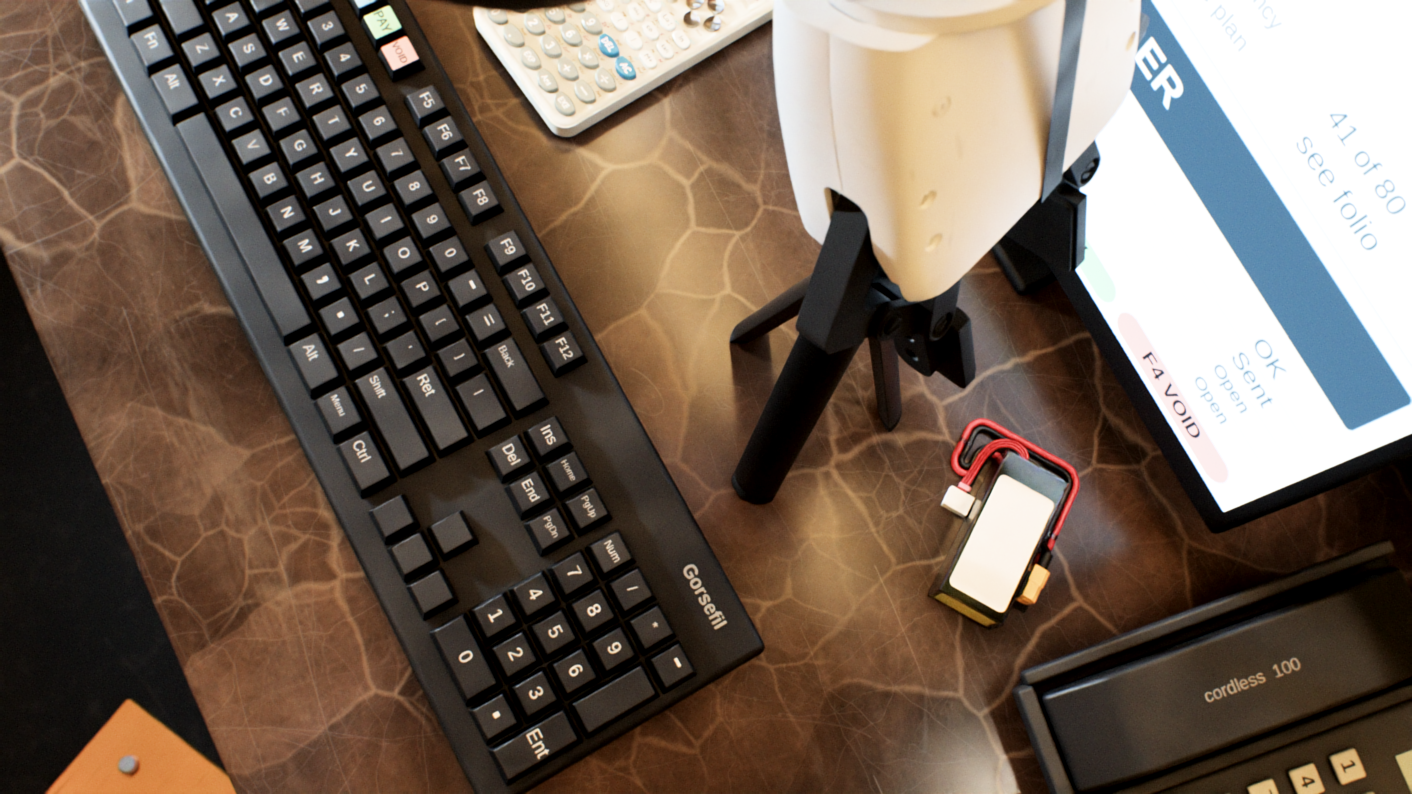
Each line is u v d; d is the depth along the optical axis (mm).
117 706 1341
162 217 578
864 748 553
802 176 320
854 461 588
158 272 571
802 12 270
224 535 544
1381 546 550
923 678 565
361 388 546
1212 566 596
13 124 581
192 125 568
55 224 571
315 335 549
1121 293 547
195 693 526
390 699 534
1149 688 520
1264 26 424
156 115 574
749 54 639
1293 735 536
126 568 1380
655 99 625
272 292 552
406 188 573
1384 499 617
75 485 1396
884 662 565
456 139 582
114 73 580
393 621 528
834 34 265
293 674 532
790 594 568
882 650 566
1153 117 487
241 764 520
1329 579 559
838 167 300
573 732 518
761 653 559
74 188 576
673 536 552
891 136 278
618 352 588
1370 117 402
